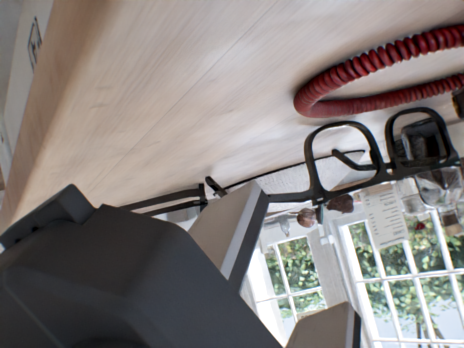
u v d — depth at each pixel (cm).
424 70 31.2
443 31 23.0
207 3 14.9
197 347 10.6
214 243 15.7
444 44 23.0
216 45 18.3
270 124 34.7
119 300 9.9
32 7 34.9
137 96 21.5
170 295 10.6
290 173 61.9
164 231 11.5
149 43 16.6
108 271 10.4
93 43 15.7
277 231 310.3
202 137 32.8
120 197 49.0
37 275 10.2
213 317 11.2
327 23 19.1
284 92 27.4
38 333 10.7
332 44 21.7
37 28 34.3
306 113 28.8
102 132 25.3
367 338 408.7
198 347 10.6
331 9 17.9
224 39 18.0
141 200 55.5
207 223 17.5
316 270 429.4
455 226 53.5
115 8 13.9
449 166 44.6
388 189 226.8
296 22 18.2
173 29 16.1
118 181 40.1
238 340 11.5
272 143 42.5
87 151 28.2
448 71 33.3
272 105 29.5
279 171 61.6
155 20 15.1
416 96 34.4
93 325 10.2
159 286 10.5
